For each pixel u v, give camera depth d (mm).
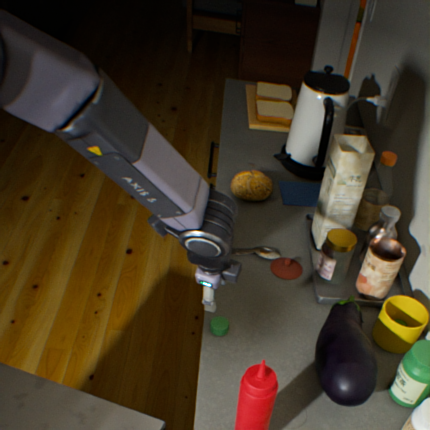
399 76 1237
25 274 2139
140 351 1966
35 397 799
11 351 1876
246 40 2595
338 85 1156
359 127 1533
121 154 402
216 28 3777
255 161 1315
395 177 1228
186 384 1897
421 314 936
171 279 2251
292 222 1165
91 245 2318
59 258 2232
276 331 936
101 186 2622
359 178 974
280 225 1151
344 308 902
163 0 4583
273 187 1248
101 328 2011
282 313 969
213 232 509
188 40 3831
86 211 2471
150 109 3230
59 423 776
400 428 836
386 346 935
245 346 901
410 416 792
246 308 963
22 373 824
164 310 2124
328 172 1001
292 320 960
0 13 324
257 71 2719
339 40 2496
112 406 810
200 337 2057
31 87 338
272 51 2641
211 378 844
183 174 462
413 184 1106
